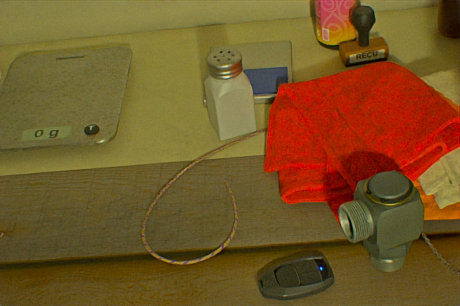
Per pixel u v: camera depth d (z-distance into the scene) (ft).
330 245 2.626
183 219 2.797
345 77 3.108
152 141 3.182
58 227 2.829
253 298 2.479
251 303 2.464
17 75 3.579
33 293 2.586
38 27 3.890
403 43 3.576
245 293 2.499
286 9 3.834
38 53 3.841
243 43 3.712
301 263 2.526
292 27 3.785
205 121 3.253
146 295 2.533
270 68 3.438
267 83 3.348
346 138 2.833
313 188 2.793
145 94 3.456
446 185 2.601
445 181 2.603
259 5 3.822
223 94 3.019
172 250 2.682
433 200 2.642
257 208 2.804
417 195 2.349
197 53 3.683
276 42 3.650
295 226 2.713
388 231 2.362
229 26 3.853
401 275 2.490
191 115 3.296
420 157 2.629
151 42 3.807
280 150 2.963
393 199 2.323
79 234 2.789
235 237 2.701
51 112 3.311
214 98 3.027
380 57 3.454
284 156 2.932
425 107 2.737
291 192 2.785
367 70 3.074
